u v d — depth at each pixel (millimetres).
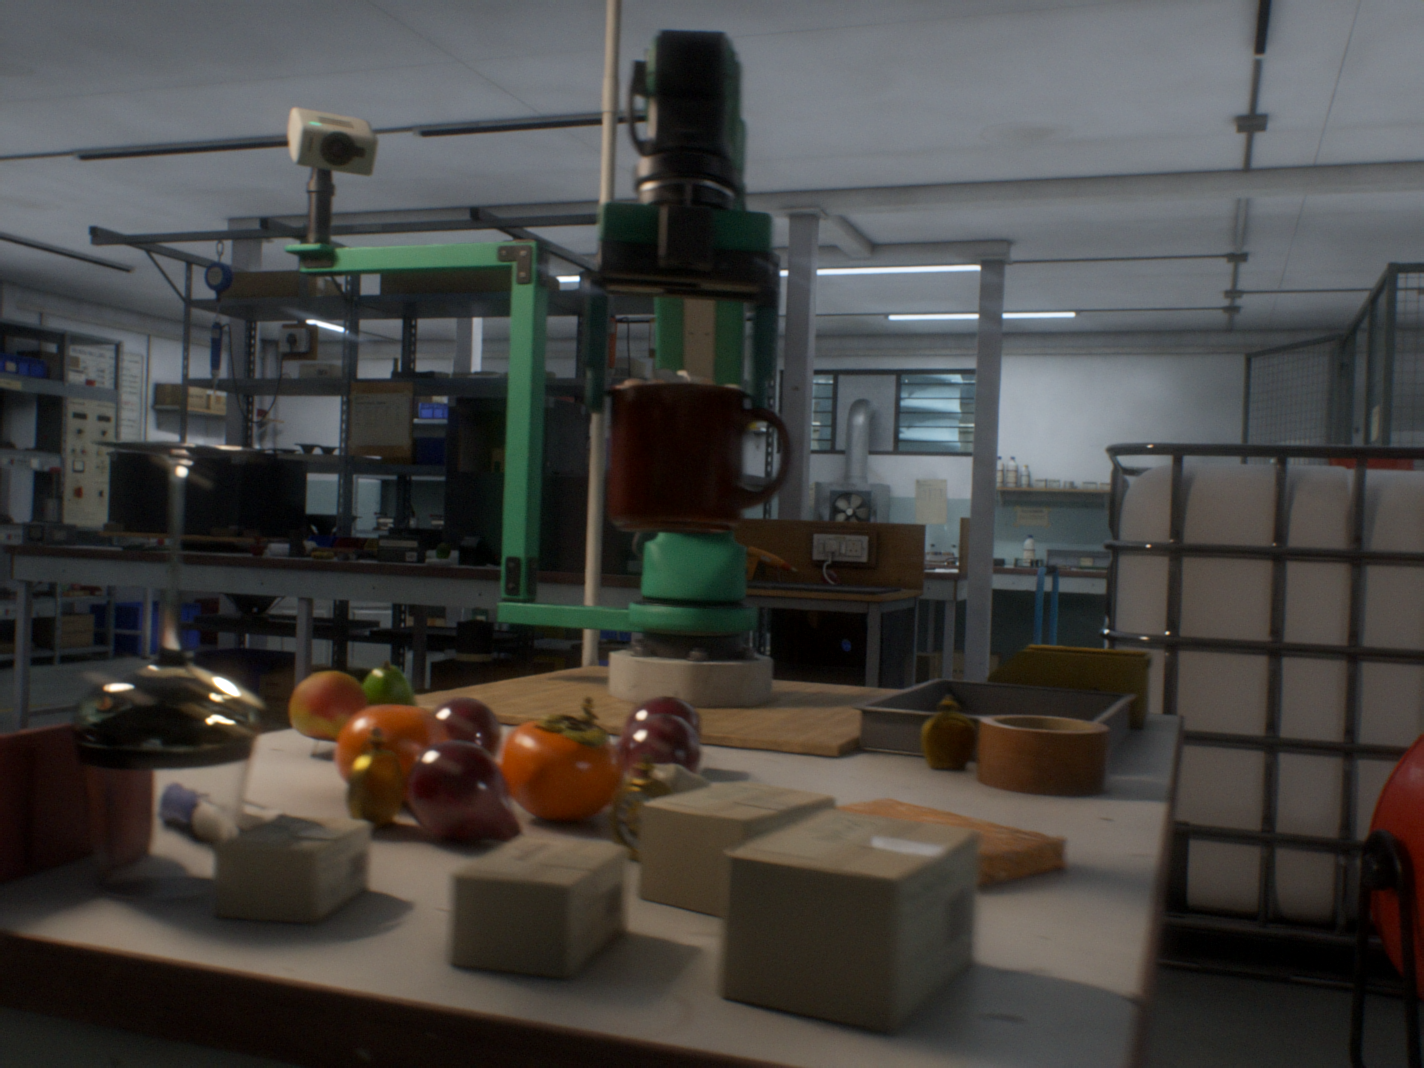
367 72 4234
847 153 4927
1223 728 3121
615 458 869
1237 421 8531
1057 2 3481
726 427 860
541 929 582
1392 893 2299
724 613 1426
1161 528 3170
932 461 9167
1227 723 3119
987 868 770
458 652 4800
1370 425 6565
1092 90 4144
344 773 909
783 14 3631
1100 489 8602
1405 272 5887
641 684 1417
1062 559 8585
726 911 564
